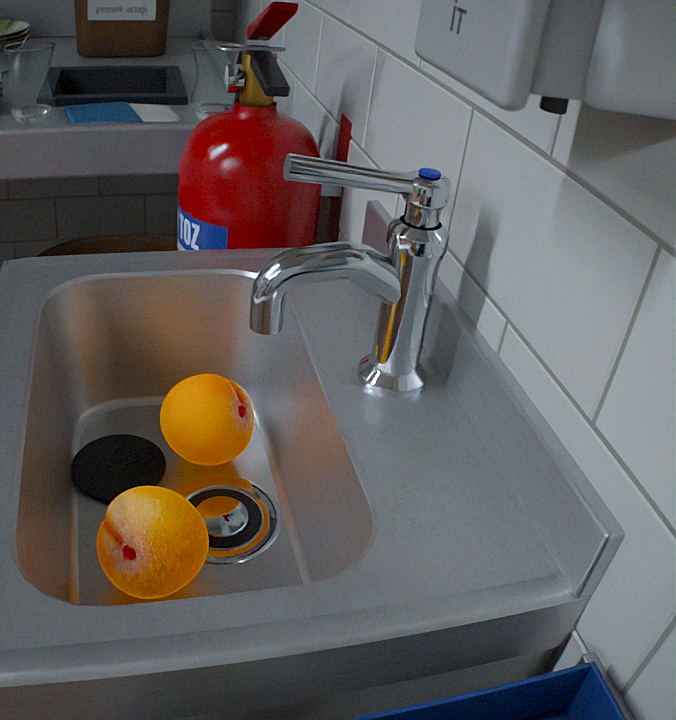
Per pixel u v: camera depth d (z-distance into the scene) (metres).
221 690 0.317
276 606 0.331
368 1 0.616
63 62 1.100
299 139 0.664
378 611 0.335
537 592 0.353
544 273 0.386
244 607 0.329
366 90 0.640
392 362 0.470
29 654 0.289
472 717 0.325
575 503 0.352
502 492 0.414
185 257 0.601
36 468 0.425
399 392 0.475
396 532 0.379
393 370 0.473
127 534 0.426
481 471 0.427
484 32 0.235
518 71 0.225
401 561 0.363
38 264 0.566
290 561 0.509
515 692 0.321
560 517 0.366
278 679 0.323
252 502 0.551
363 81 0.647
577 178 0.350
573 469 0.364
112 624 0.310
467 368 0.463
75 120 0.799
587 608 0.361
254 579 0.492
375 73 0.618
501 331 0.439
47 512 0.436
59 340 0.555
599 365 0.343
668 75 0.236
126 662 0.294
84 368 0.591
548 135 0.368
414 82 0.535
